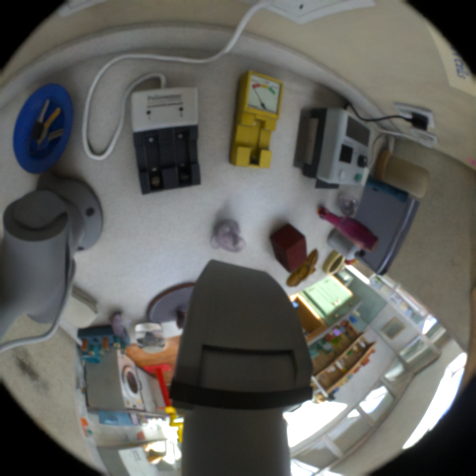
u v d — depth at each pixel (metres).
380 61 0.082
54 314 0.085
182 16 0.069
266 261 0.365
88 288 0.215
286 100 0.213
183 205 0.231
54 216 0.080
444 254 0.279
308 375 0.074
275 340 0.091
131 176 0.182
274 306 0.116
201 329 0.084
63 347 0.184
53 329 0.074
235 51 0.142
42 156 0.103
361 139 0.220
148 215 0.215
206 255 0.289
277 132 0.235
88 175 0.154
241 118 0.184
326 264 0.492
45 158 0.104
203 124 0.190
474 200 0.139
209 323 0.089
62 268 0.095
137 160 0.163
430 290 0.323
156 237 0.235
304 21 0.065
